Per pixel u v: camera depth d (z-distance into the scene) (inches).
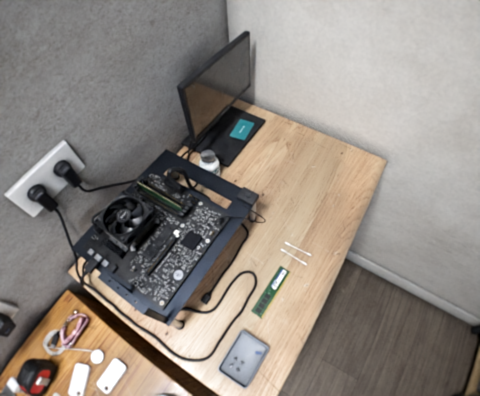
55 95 18.45
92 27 18.32
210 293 25.47
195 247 22.94
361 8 22.81
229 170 33.07
